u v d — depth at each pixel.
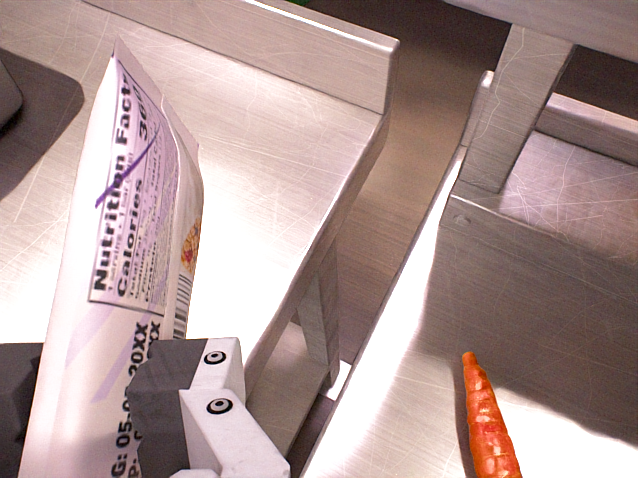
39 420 0.079
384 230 1.275
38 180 0.355
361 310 1.197
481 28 1.521
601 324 0.301
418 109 1.415
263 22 0.340
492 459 0.256
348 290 1.218
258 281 0.319
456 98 1.425
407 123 1.399
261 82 0.381
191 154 0.127
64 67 0.394
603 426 0.279
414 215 1.288
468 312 0.306
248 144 0.360
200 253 0.328
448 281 0.315
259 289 0.317
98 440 0.082
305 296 0.614
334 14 1.566
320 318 0.668
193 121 0.370
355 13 1.564
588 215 0.284
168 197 0.102
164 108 0.113
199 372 0.084
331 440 0.281
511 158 0.260
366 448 0.279
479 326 0.303
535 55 0.204
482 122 0.248
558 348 0.296
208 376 0.083
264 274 0.321
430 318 0.306
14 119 0.376
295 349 0.937
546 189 0.292
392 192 1.317
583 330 0.300
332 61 0.341
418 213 1.290
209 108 0.374
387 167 1.346
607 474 0.270
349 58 0.331
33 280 0.326
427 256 0.322
